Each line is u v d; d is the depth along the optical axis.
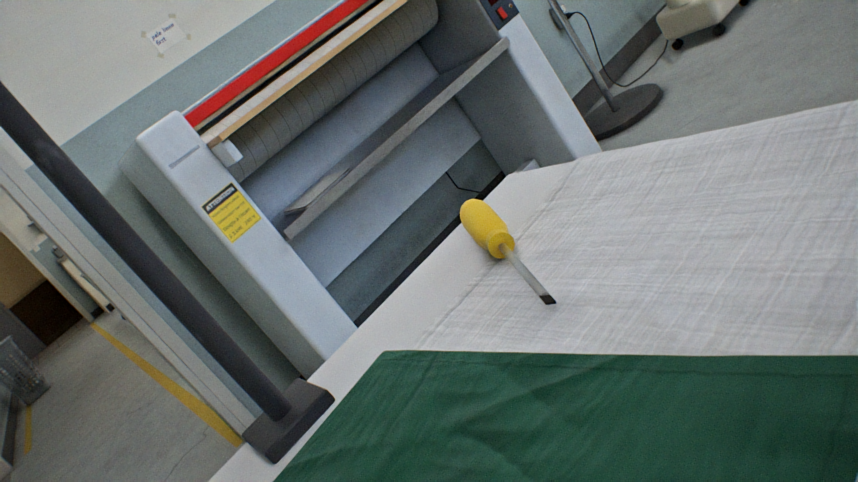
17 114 0.388
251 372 0.453
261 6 2.358
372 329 0.528
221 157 1.733
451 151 2.655
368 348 0.502
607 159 0.501
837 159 0.330
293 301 1.843
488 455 0.309
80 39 2.046
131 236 0.418
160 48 2.170
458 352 0.407
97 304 8.735
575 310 0.368
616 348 0.317
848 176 0.315
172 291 0.428
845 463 0.200
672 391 0.270
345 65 2.118
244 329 2.271
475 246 0.538
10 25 1.948
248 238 1.786
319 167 2.355
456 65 2.534
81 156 2.033
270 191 2.257
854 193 0.302
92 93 2.057
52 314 9.686
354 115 2.437
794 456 0.213
